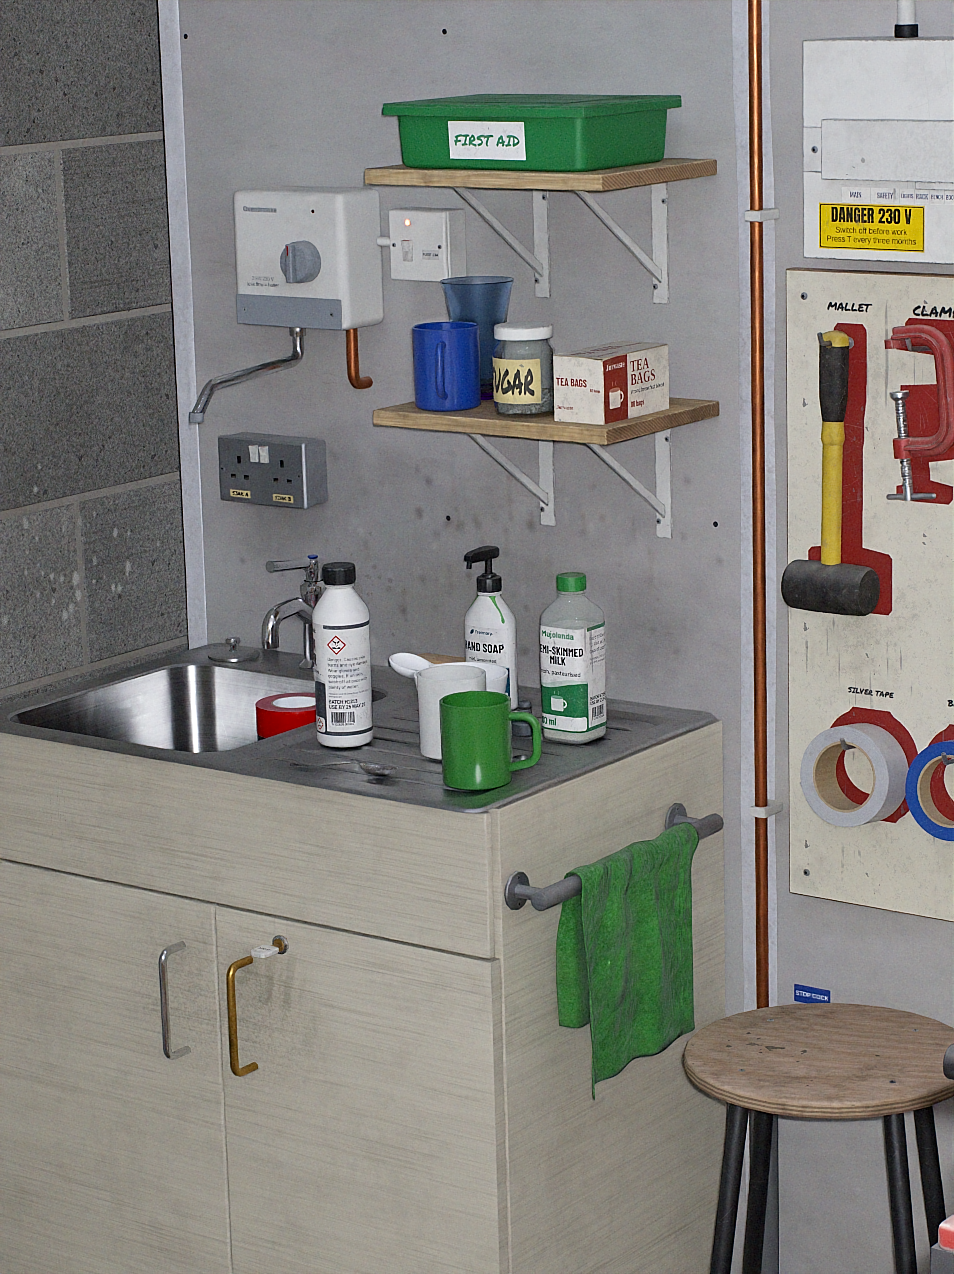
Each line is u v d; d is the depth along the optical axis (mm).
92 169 4016
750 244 3578
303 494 4033
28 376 3964
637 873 3529
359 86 3912
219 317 4122
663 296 3699
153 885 3716
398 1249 3598
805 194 3453
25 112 3909
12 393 3945
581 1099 3608
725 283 3651
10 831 3844
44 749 3781
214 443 4170
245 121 4031
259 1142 3697
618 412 3547
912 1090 3320
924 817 3545
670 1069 3759
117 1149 3844
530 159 3509
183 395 4184
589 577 3848
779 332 3621
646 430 3565
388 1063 3552
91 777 3743
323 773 3578
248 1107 3697
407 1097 3545
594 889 3463
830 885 3702
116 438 4107
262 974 3641
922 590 3551
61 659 4068
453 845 3430
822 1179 3816
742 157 3604
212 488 4187
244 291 3976
